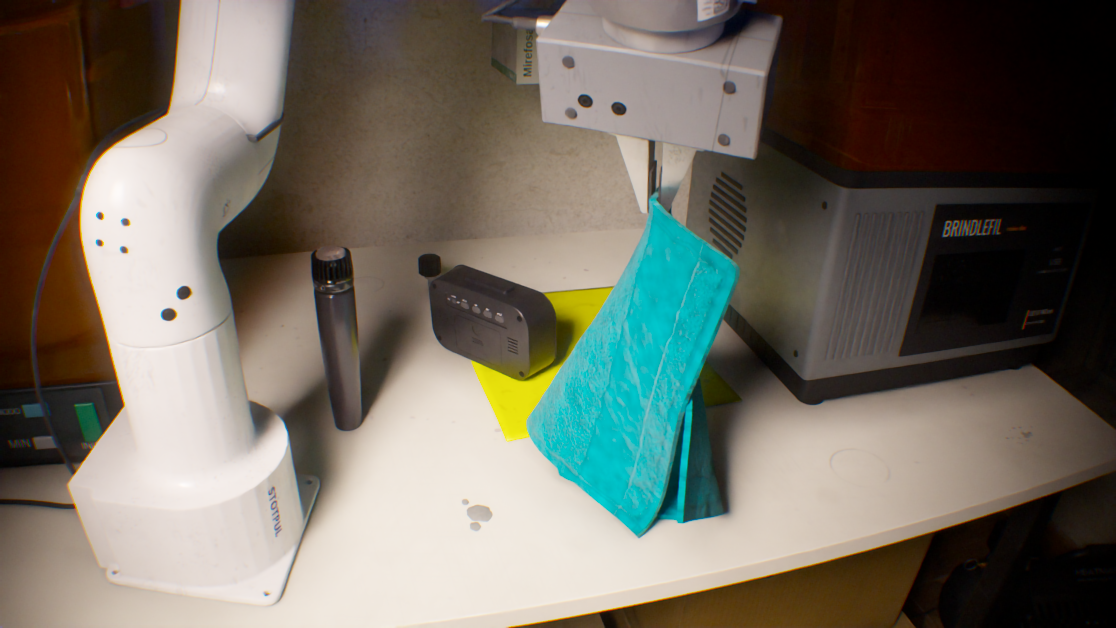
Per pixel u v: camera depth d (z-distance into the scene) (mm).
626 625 1028
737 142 384
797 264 652
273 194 959
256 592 465
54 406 531
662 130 395
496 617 476
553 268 940
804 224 635
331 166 964
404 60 927
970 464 618
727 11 348
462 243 998
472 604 479
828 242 604
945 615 1196
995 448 638
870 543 549
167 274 388
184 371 417
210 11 440
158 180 373
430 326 800
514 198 1051
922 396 714
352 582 488
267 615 456
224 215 429
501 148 1014
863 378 687
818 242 617
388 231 1025
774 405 695
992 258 653
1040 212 646
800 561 533
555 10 832
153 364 408
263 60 462
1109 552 1010
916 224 613
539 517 555
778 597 890
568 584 498
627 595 499
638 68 373
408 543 524
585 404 550
